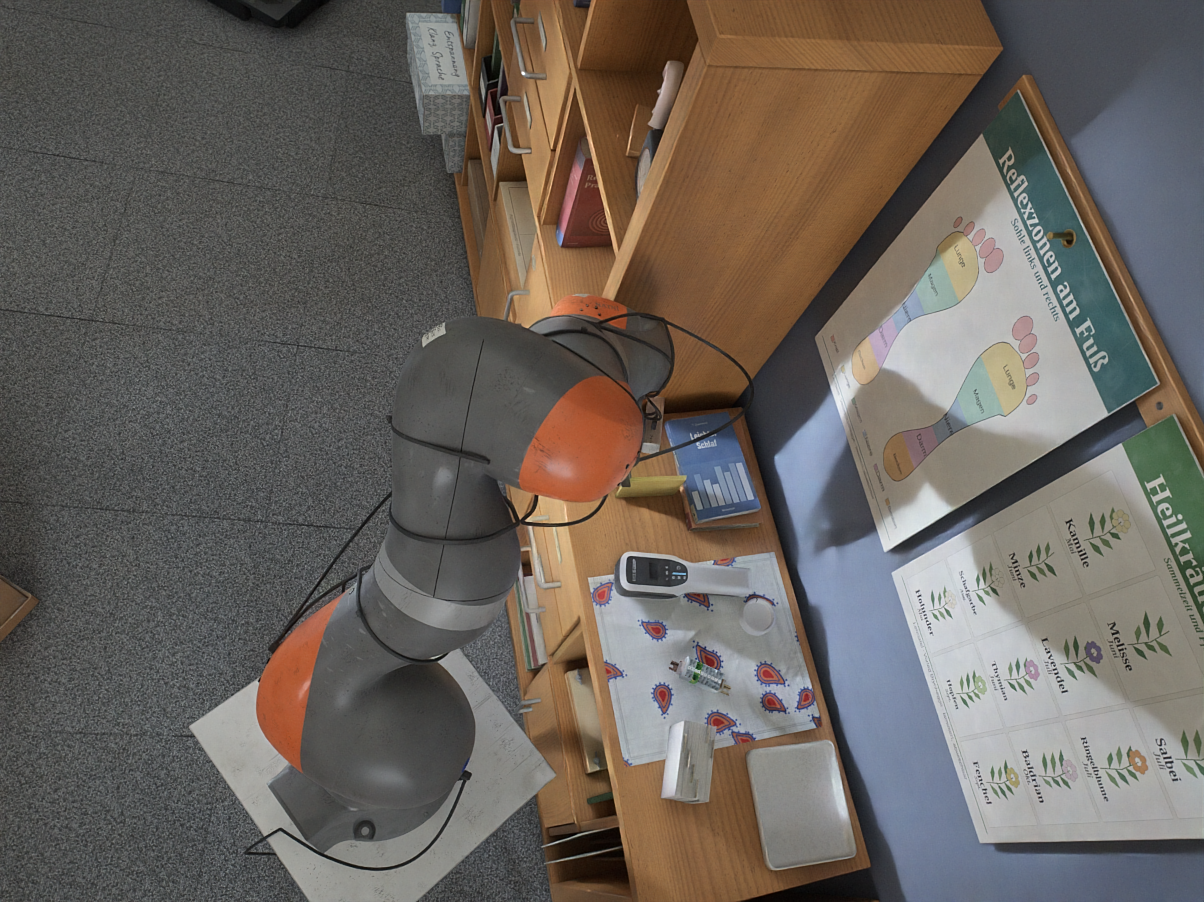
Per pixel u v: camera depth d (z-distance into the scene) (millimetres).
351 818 1171
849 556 1372
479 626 870
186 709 1947
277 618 2067
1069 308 890
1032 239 929
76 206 2379
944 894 1220
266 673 943
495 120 2108
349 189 2602
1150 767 849
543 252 1654
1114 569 867
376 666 878
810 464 1462
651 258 1170
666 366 1135
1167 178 797
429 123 2425
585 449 754
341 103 2724
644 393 1104
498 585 851
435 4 2985
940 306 1079
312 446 2256
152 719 1924
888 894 1357
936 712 1197
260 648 2032
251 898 1832
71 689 1912
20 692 1888
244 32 2750
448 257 2585
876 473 1244
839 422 1364
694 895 1282
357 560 2165
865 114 993
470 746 985
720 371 1534
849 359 1283
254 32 2759
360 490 2238
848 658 1404
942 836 1211
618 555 1469
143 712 1925
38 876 1767
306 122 2665
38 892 1756
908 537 1186
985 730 1073
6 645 1918
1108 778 899
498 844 1979
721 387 1597
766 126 978
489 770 1330
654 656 1412
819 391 1413
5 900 1740
